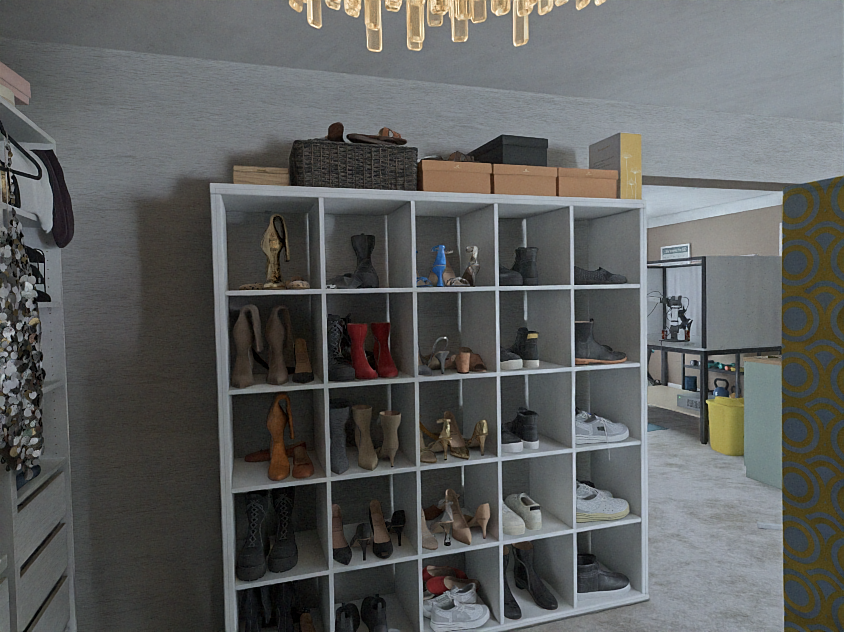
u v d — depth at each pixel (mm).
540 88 2640
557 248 2408
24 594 1632
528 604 2412
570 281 2319
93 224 2144
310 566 2078
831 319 498
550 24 2014
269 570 2046
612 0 1859
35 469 1768
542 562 2622
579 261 2801
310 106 2377
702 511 3481
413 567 2221
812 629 527
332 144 2026
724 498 3690
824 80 2624
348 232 2443
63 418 2005
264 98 2319
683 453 4721
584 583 2435
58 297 1988
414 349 2120
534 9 1906
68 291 2126
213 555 2315
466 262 2499
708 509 3511
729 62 2388
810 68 2476
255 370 2342
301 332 2395
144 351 2212
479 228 2347
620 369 2566
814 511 519
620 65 2393
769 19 2017
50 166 1898
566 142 2757
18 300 1508
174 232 2231
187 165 2238
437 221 2566
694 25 2048
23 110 2064
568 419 2367
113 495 2195
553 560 2524
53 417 1995
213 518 2310
